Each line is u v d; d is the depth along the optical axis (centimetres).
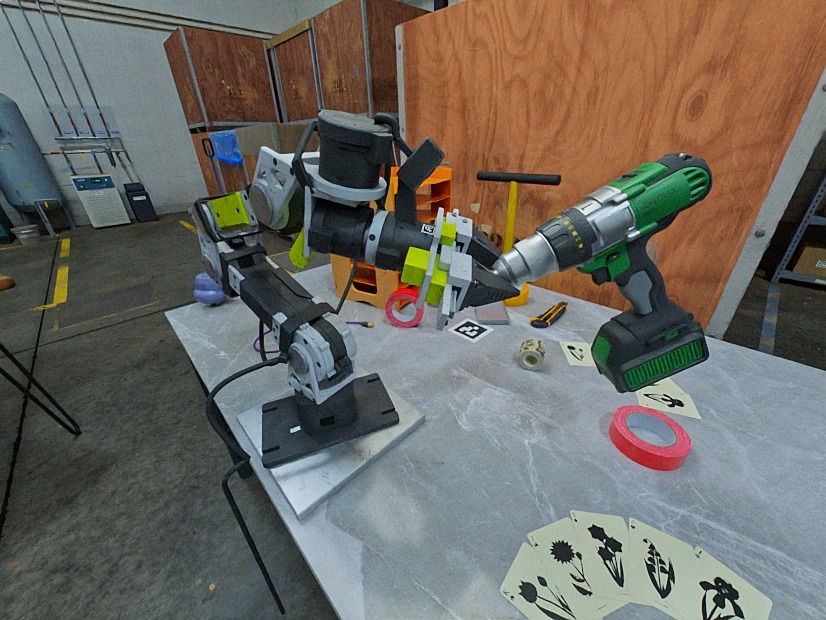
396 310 88.4
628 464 46.4
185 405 159.8
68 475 127.2
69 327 233.6
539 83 95.3
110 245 429.5
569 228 30.9
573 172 97.0
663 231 86.5
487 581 34.7
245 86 533.0
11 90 459.7
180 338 80.4
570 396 58.8
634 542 37.5
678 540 37.6
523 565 35.8
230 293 52.6
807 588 33.4
